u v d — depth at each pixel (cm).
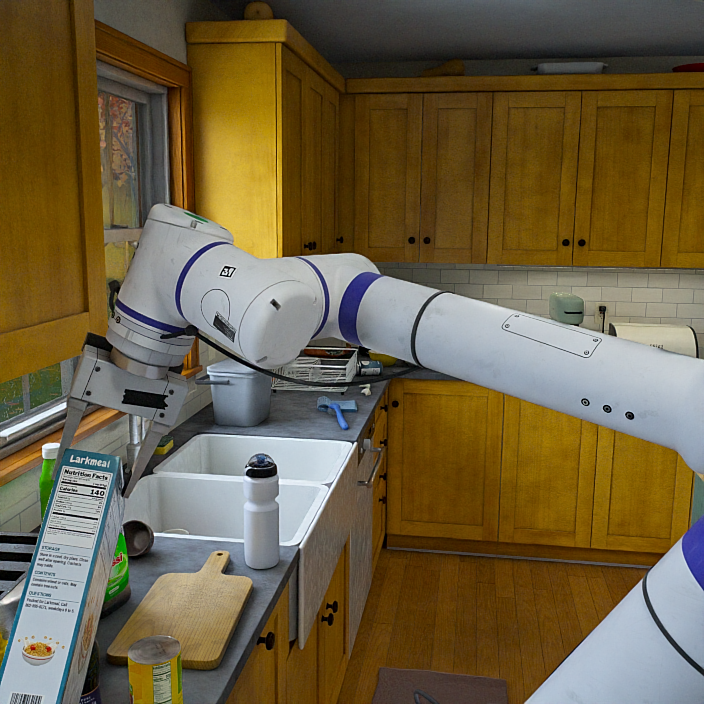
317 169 336.6
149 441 97.4
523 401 366.1
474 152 377.4
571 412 76.7
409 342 85.1
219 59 269.4
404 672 287.7
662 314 407.0
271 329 80.8
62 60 129.3
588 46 365.5
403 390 373.4
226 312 81.8
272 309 79.8
